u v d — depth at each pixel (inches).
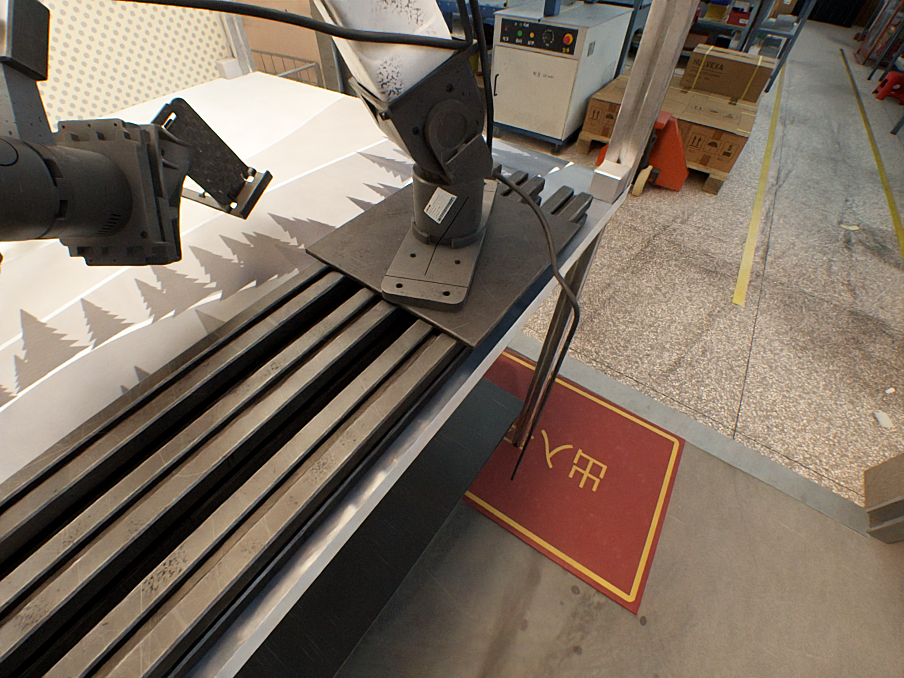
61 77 24.81
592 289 66.46
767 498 43.24
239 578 7.30
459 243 12.86
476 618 36.11
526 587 37.81
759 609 36.10
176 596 7.21
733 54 95.30
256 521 7.97
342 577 30.73
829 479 44.54
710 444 47.60
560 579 38.26
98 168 8.71
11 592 6.87
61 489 8.23
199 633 7.00
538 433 48.50
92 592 7.31
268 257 16.17
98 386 11.90
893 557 38.61
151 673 6.28
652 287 66.98
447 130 9.53
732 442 47.75
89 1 24.01
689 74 99.06
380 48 7.84
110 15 25.28
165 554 8.62
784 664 33.11
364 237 14.05
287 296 12.48
